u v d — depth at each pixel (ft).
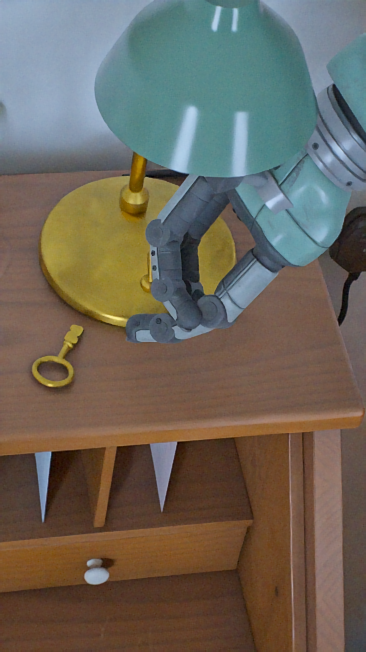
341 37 3.533
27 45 3.386
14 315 3.278
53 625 3.846
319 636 3.342
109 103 2.606
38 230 3.444
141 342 3.139
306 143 2.872
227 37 2.499
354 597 5.720
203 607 3.928
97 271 3.315
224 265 3.389
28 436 3.088
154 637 3.858
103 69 2.654
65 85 3.496
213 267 3.375
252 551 3.846
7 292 3.317
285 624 3.582
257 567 3.806
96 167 3.718
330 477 3.294
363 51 2.796
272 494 3.623
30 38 3.373
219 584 3.977
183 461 3.896
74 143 3.642
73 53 3.427
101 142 3.655
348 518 5.260
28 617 3.851
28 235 3.430
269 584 3.702
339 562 3.327
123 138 2.588
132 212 3.418
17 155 3.640
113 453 3.504
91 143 3.652
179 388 3.207
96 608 3.890
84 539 3.741
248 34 2.511
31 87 3.483
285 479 3.380
